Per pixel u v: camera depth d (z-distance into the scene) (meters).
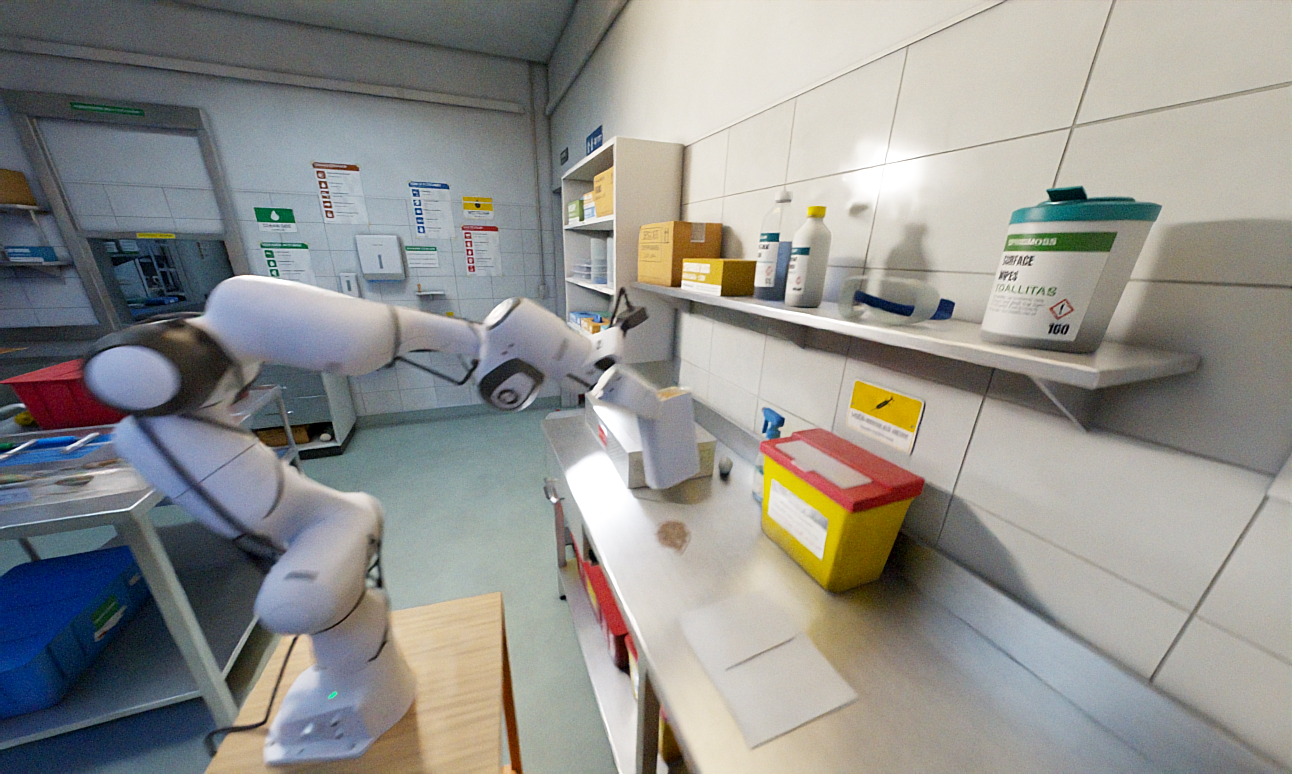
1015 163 0.655
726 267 1.087
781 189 1.129
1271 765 0.485
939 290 0.781
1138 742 0.585
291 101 2.973
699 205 1.519
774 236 0.951
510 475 3.097
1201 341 0.507
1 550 2.263
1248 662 0.501
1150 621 0.573
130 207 2.866
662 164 1.564
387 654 0.719
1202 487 0.518
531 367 0.631
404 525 2.520
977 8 0.675
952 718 0.625
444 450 3.464
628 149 1.505
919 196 0.796
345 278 3.347
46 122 2.618
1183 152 0.504
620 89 2.075
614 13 1.991
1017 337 0.535
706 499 1.171
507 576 2.139
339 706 0.681
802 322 0.810
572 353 0.645
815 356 1.082
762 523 1.030
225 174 2.977
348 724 0.694
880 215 0.873
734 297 1.087
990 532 0.746
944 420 0.798
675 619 0.787
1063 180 0.605
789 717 0.620
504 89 3.384
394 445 3.538
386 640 0.714
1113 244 0.467
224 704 1.370
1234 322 0.483
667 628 0.767
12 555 2.228
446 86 3.249
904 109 0.804
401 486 2.931
